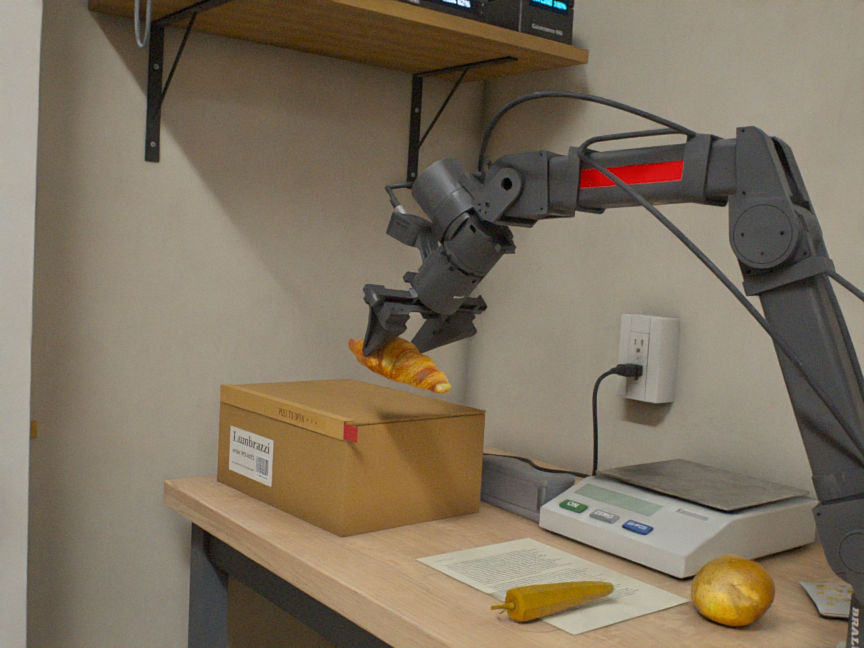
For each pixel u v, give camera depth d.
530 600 0.868
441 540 1.116
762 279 0.790
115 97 1.305
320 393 1.297
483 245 0.956
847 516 0.756
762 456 1.258
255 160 1.443
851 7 1.157
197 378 1.420
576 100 1.523
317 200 1.516
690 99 1.349
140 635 1.402
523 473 1.236
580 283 1.517
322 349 1.548
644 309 1.415
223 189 1.416
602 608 0.920
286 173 1.477
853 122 1.157
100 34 1.284
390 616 0.890
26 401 1.079
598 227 1.487
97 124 1.293
